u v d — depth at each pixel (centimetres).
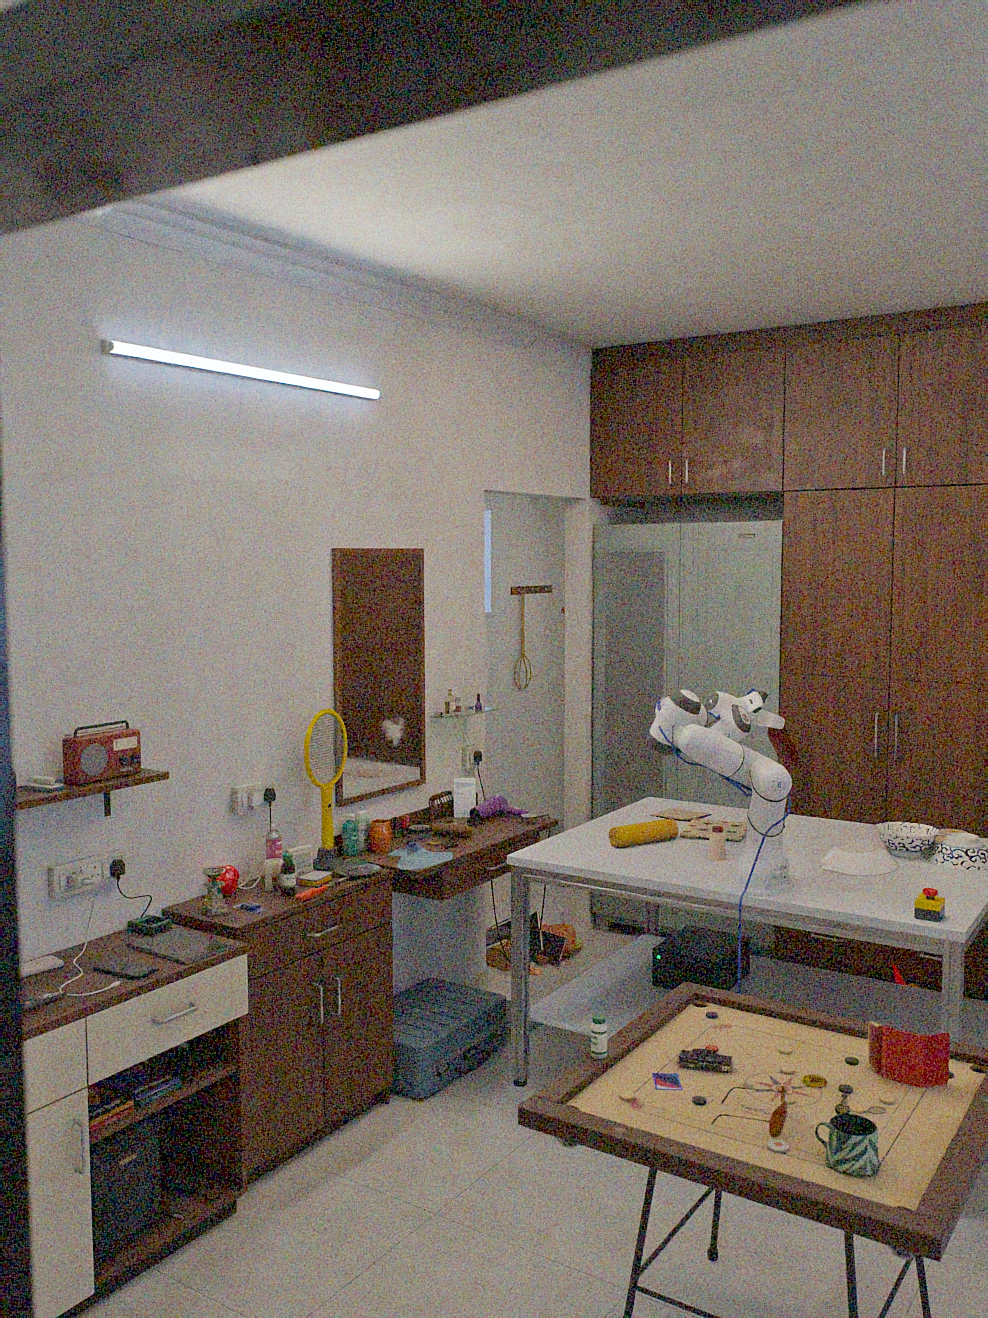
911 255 369.5
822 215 325.8
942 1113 242.8
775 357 482.3
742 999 300.1
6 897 82.7
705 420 501.8
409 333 419.0
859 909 327.1
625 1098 248.6
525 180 294.6
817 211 322.0
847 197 309.5
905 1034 255.7
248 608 357.9
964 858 369.1
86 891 312.3
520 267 383.3
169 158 63.3
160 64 51.3
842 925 326.4
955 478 445.8
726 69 227.8
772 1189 211.1
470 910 469.4
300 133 59.7
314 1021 344.7
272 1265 294.2
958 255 369.7
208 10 48.1
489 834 421.7
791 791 492.1
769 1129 230.9
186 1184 310.8
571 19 47.1
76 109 56.4
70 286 299.6
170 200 310.2
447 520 443.9
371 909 365.9
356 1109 371.9
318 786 372.7
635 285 409.3
